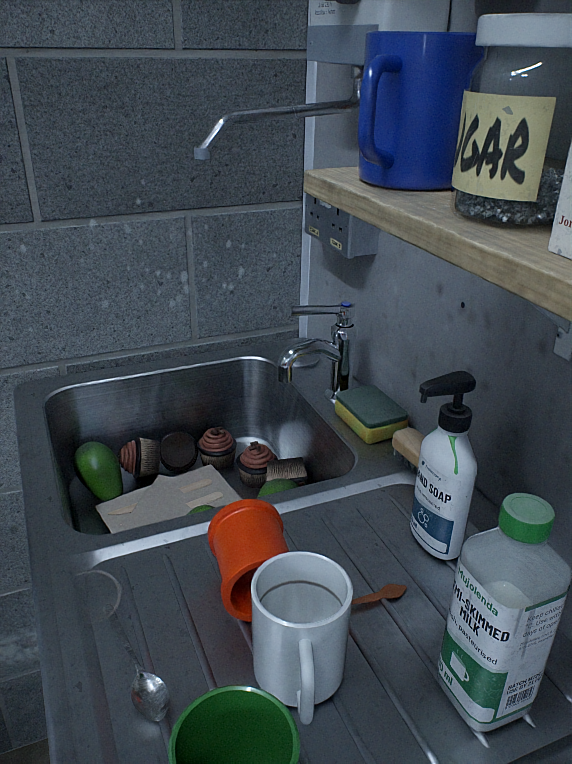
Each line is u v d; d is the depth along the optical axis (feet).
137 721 1.661
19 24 2.704
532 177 1.086
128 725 1.651
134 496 3.157
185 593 2.045
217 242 3.476
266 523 2.006
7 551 3.826
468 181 1.152
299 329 3.916
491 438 2.395
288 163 3.433
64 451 3.251
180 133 3.150
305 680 1.480
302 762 1.567
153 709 1.674
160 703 1.688
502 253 1.042
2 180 2.940
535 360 2.113
